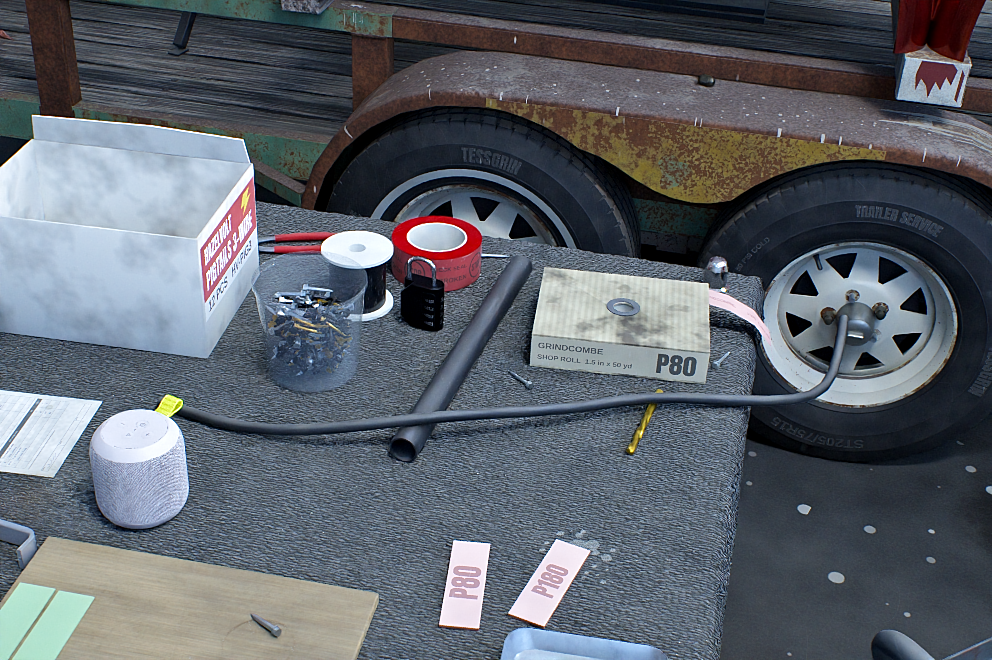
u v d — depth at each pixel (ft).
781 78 9.153
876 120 8.783
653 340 5.272
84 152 5.675
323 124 10.609
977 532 9.267
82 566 4.219
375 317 5.606
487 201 9.778
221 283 5.352
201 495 4.599
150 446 4.285
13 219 5.091
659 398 5.100
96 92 10.944
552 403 5.153
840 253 9.247
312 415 5.017
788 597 8.634
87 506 4.523
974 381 9.215
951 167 8.427
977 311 8.943
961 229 8.682
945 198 8.638
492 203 9.777
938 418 9.433
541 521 4.561
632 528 4.558
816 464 9.837
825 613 8.525
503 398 5.170
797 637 8.335
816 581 8.774
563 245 9.436
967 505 9.512
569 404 4.984
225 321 5.468
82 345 5.346
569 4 13.325
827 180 8.767
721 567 4.437
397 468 4.773
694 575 4.371
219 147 5.546
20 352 5.285
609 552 4.446
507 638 3.960
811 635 8.355
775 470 9.755
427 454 4.847
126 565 4.231
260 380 5.199
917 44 8.534
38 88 10.568
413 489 4.680
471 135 9.146
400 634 4.091
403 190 9.470
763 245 9.041
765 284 9.249
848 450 9.748
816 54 12.445
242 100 10.933
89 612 4.052
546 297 5.514
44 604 4.062
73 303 5.259
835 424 9.665
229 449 4.819
